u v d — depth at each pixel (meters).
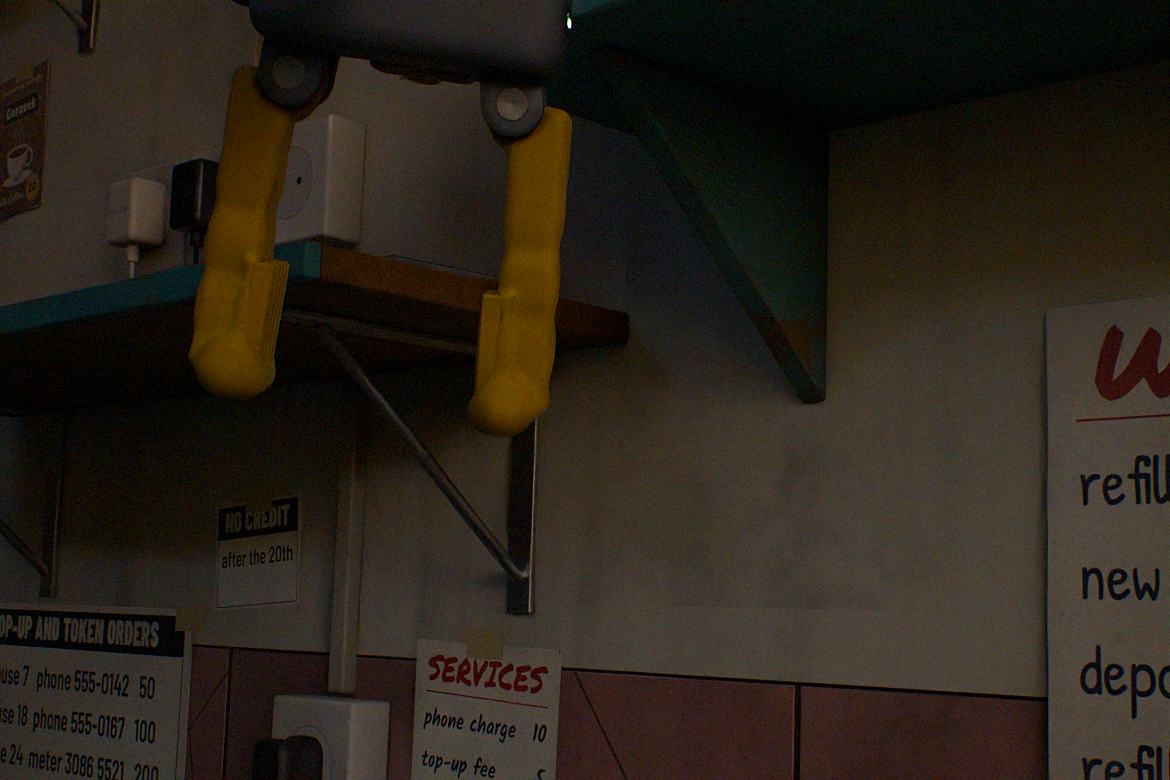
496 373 0.480
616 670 0.925
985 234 0.792
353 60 1.157
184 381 1.162
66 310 0.929
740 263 0.800
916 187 0.822
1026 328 0.771
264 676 1.148
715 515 0.886
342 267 0.795
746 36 0.722
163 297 0.861
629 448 0.935
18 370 1.132
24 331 0.965
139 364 1.085
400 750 1.041
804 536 0.845
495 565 1.000
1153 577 0.711
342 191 1.117
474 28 0.455
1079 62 0.742
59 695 1.326
